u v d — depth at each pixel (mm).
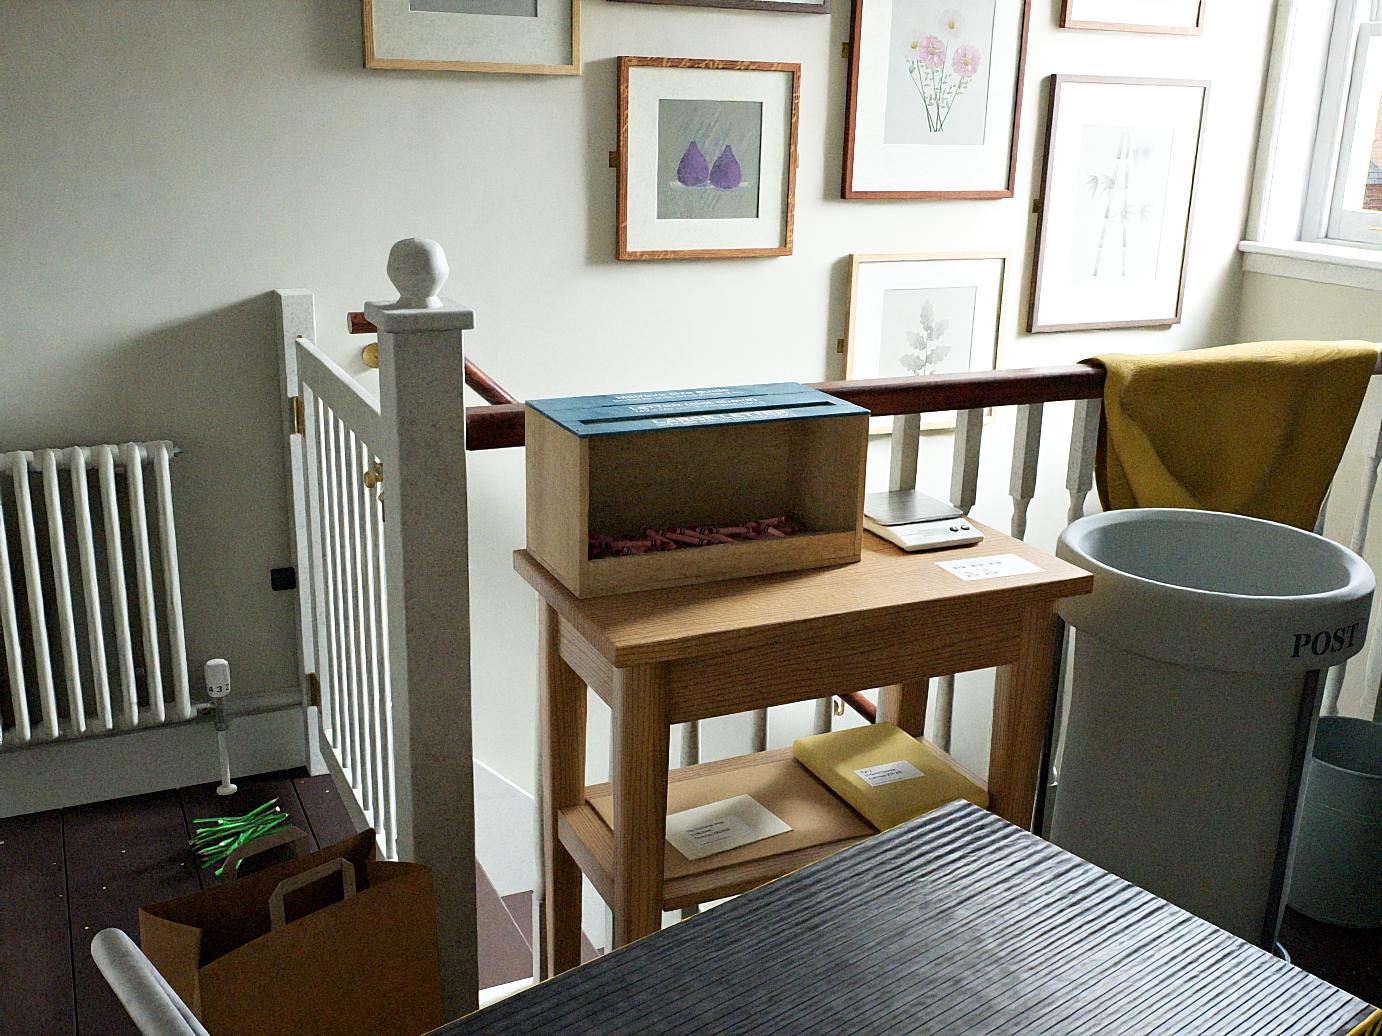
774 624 1618
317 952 1616
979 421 2160
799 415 1741
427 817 1902
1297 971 1198
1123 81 3275
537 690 1967
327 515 2524
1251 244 3558
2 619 2463
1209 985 1174
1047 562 1859
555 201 2781
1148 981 1178
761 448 1944
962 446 2168
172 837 2578
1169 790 1901
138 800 2707
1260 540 2096
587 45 2721
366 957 1666
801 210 3025
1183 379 2292
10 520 2507
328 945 1626
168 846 2547
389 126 2602
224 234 2529
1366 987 2234
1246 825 1904
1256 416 2362
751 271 3014
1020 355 3396
